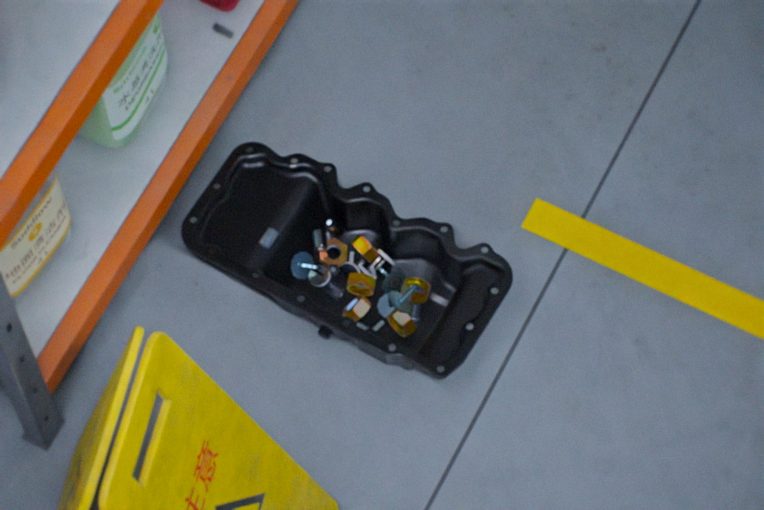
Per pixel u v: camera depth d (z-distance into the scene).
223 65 2.872
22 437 2.789
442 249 2.818
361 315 2.826
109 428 2.146
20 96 2.370
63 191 2.790
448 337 2.770
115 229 2.766
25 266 2.662
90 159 2.810
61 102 2.366
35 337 2.702
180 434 2.265
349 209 2.856
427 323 2.855
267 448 2.497
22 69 2.384
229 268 2.801
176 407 2.250
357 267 2.861
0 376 2.594
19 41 2.400
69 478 2.636
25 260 2.652
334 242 2.881
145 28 2.453
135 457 2.168
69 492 2.479
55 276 2.738
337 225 2.884
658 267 2.888
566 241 2.906
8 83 2.377
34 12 2.416
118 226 2.768
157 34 2.740
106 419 2.160
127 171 2.802
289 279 2.871
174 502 2.267
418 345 2.842
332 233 2.908
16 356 2.532
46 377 2.678
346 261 2.886
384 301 2.865
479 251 2.799
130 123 2.775
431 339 2.772
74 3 2.421
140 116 2.797
